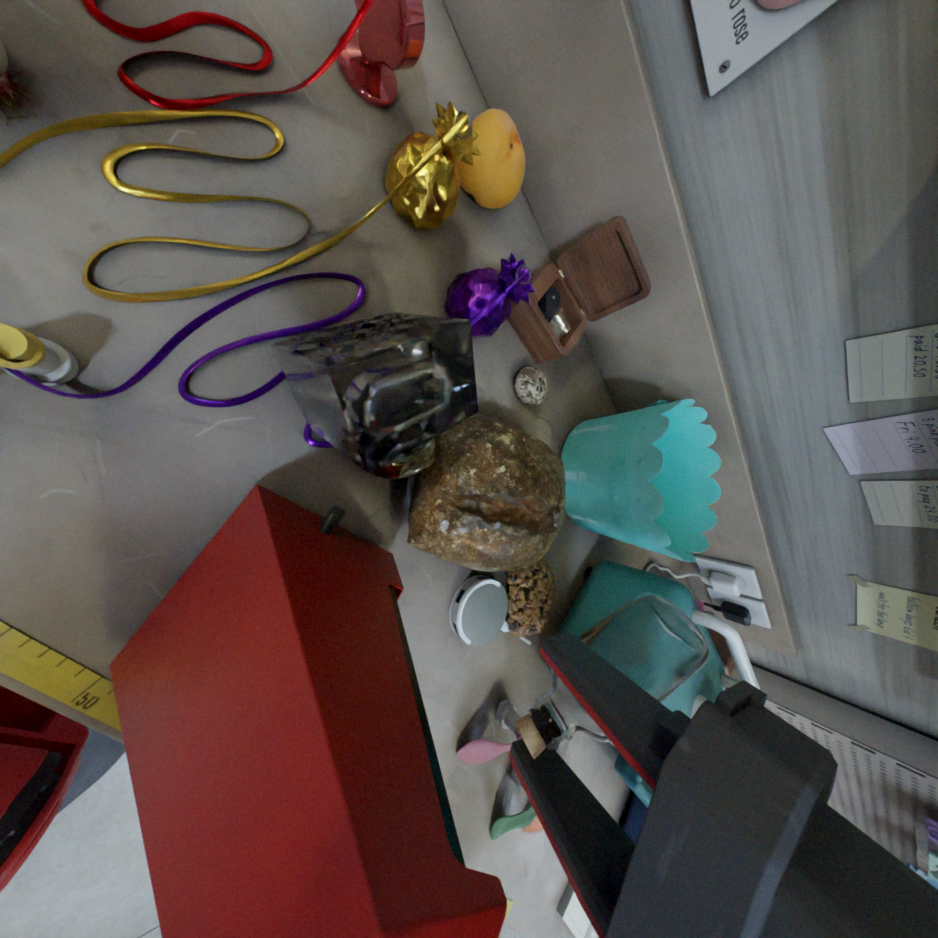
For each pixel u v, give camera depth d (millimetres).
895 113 220
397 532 279
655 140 286
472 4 305
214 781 84
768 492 450
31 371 150
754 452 427
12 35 161
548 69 300
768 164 268
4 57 147
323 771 69
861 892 69
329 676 91
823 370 329
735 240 309
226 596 140
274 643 103
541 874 379
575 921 401
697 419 395
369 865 56
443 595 305
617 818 479
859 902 67
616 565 409
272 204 227
